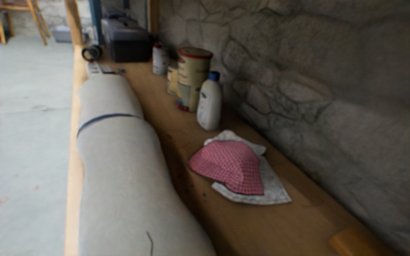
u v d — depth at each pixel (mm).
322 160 578
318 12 525
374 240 427
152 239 265
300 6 566
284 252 384
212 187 491
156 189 347
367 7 432
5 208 642
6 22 2246
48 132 976
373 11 424
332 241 397
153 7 1501
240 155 510
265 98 740
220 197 472
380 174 458
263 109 758
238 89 874
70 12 1312
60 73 1585
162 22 1616
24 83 1371
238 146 563
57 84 1418
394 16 397
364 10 438
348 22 468
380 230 476
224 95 979
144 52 1225
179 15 1303
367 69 449
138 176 359
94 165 385
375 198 474
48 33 2400
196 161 557
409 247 432
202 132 689
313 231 428
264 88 737
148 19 1569
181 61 711
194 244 281
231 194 471
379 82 434
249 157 504
